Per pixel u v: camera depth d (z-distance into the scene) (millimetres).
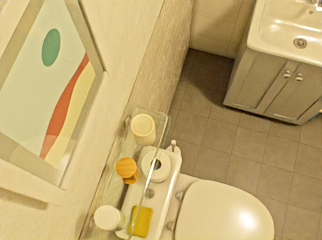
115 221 837
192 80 2426
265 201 2152
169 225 1687
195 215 1686
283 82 1780
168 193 1391
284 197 2159
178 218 1693
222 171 2217
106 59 671
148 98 1421
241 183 2190
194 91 2399
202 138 2289
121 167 955
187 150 2264
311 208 2135
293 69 1645
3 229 518
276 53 1545
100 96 698
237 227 1665
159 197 1386
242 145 2270
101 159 969
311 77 1677
